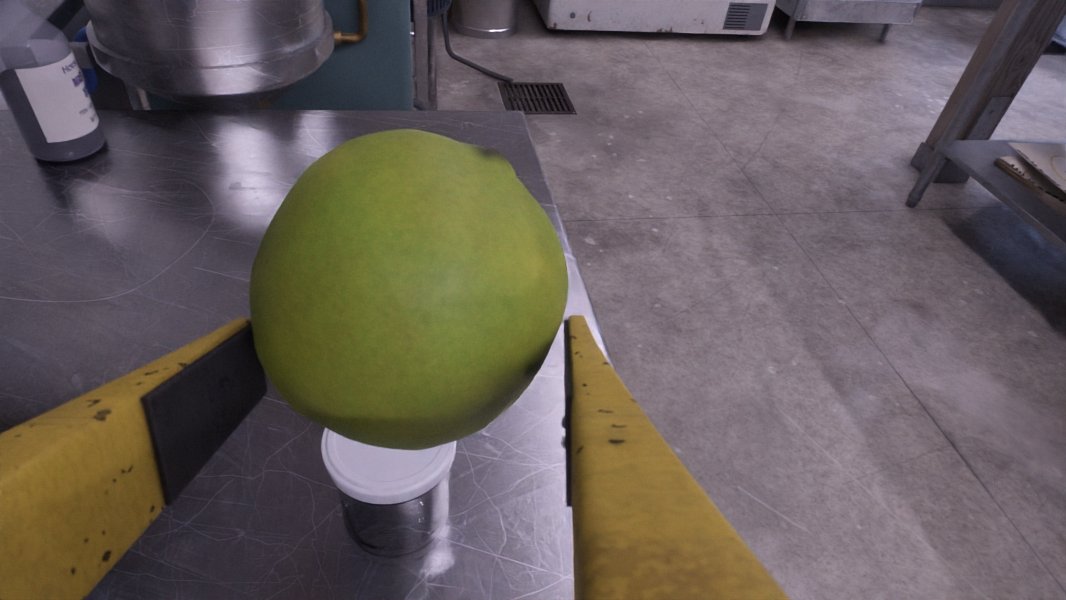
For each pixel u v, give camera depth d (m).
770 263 2.096
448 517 0.400
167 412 0.116
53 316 0.489
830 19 3.519
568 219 2.172
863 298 2.008
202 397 0.127
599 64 3.153
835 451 1.565
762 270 2.065
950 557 1.386
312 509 0.395
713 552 0.066
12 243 0.544
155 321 0.495
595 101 2.850
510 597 0.368
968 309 2.016
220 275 0.539
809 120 2.910
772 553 1.355
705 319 1.869
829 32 3.815
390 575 0.370
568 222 2.159
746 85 3.132
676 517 0.072
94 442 0.099
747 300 1.949
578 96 2.871
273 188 0.637
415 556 0.380
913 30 3.988
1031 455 1.612
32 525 0.087
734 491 1.456
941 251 2.238
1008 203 2.030
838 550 1.374
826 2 3.449
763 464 1.517
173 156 0.662
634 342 1.774
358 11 1.093
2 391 0.437
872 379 1.754
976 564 1.379
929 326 1.939
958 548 1.403
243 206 0.611
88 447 0.098
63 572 0.093
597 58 3.206
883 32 3.750
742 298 1.954
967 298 2.057
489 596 0.367
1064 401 1.761
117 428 0.104
